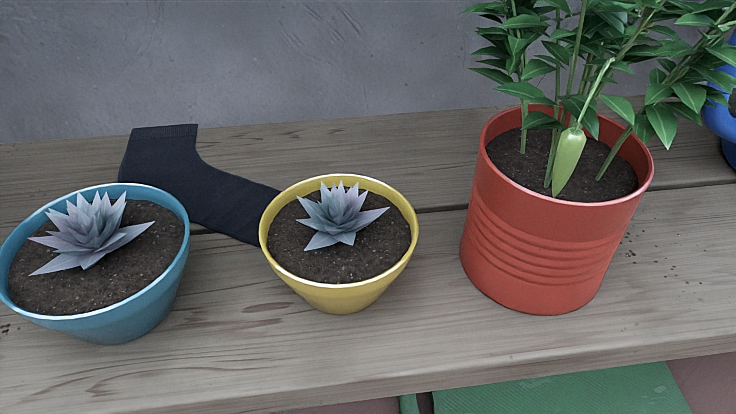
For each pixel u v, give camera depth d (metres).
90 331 0.324
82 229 0.330
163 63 0.605
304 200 0.375
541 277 0.360
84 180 0.494
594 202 0.312
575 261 0.347
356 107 0.681
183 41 0.591
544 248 0.342
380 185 0.401
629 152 0.365
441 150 0.529
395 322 0.382
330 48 0.621
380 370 0.354
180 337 0.372
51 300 0.328
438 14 0.610
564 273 0.354
